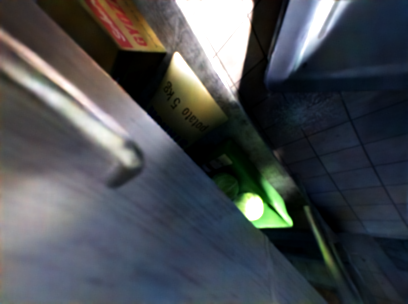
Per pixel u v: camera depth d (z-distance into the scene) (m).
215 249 0.115
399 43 0.306
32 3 0.093
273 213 0.684
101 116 0.052
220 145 0.554
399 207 0.809
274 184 0.658
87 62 0.100
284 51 0.370
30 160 0.063
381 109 0.575
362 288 0.785
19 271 0.053
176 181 0.112
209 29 0.560
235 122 0.518
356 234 1.010
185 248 0.095
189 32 0.400
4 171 0.058
